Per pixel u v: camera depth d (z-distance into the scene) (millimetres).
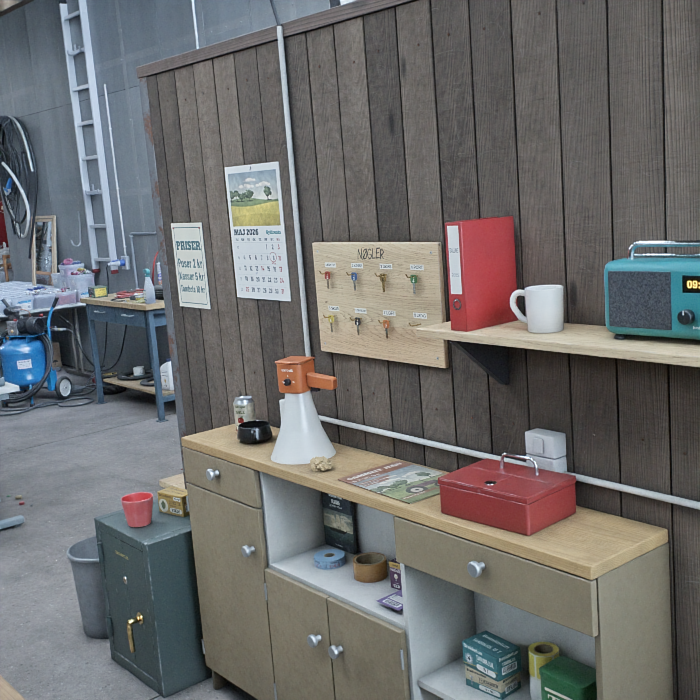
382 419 2699
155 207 3501
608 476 2122
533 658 2245
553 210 2113
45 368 8107
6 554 4676
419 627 2393
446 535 2172
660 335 1813
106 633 3686
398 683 2408
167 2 7182
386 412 2680
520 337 1999
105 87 8153
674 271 1763
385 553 2775
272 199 2924
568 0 1996
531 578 1990
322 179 2727
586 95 2000
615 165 1974
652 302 1804
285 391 2721
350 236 2672
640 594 1975
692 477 1959
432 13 2295
